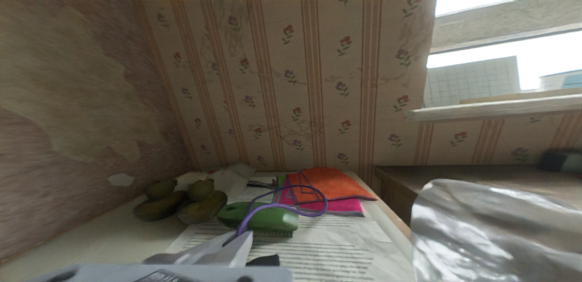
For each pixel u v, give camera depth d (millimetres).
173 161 464
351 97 355
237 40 366
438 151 354
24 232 212
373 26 303
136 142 366
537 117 296
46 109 241
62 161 252
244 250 99
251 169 428
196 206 213
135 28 391
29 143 223
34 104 231
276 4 325
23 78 224
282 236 183
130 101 362
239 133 453
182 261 69
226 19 356
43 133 236
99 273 55
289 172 403
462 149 342
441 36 425
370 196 239
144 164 379
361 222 194
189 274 52
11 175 207
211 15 360
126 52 364
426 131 345
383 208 218
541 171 282
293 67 360
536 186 236
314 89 366
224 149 485
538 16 375
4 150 204
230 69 394
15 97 216
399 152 374
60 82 258
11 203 205
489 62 427
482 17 396
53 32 256
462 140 336
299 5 317
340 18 310
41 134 234
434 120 337
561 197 206
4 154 204
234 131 455
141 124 382
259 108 413
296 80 368
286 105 394
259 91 397
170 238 197
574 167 264
